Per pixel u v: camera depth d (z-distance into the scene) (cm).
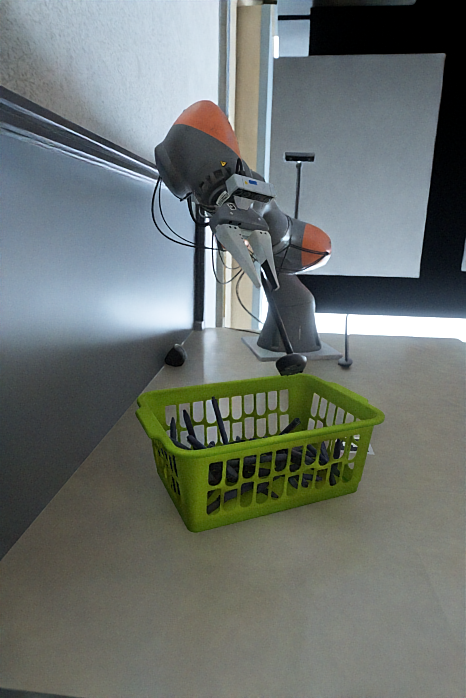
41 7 74.2
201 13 212.4
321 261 156.1
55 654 48.4
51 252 71.6
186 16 181.1
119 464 87.1
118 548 64.5
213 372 143.2
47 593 56.4
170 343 156.5
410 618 53.8
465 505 76.2
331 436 72.0
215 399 87.4
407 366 153.5
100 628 51.6
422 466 88.5
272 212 131.7
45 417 72.1
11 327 61.6
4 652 48.5
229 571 60.6
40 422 70.6
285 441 66.7
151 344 132.4
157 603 55.2
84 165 82.1
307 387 94.9
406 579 59.8
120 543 65.5
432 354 169.0
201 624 52.4
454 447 96.6
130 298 111.4
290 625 52.5
